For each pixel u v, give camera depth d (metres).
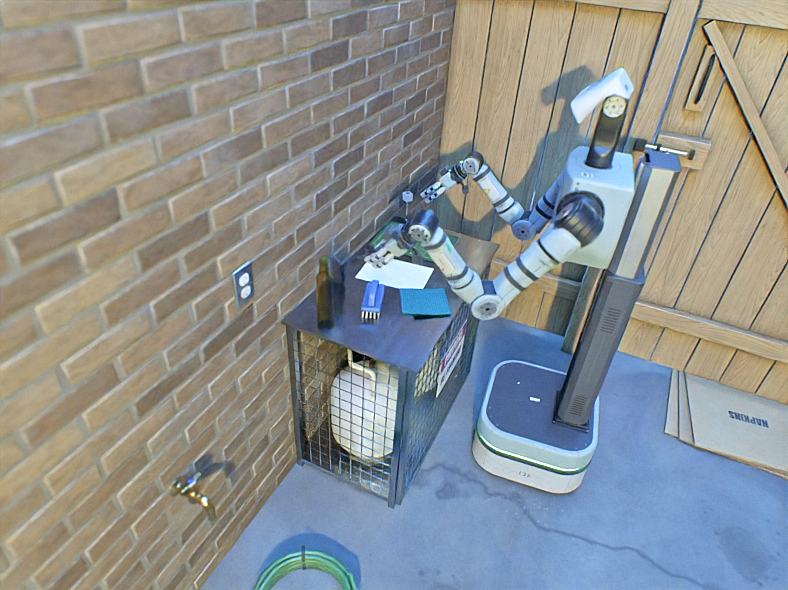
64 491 1.045
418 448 1.949
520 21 2.073
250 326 1.488
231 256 1.310
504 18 2.092
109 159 0.918
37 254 0.848
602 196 1.400
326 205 1.679
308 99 1.411
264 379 1.642
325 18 1.375
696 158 1.990
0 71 0.720
